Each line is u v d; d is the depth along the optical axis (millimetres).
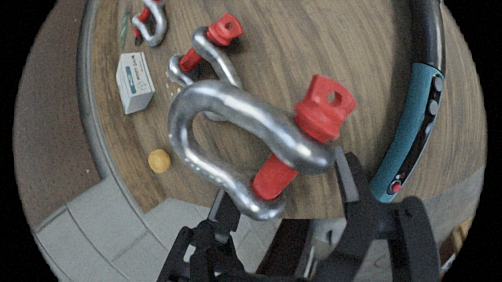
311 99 56
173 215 421
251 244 713
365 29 66
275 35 104
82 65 195
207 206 269
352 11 64
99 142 265
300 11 85
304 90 113
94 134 251
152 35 163
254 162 167
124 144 308
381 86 78
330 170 126
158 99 220
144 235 311
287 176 72
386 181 77
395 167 70
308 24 88
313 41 92
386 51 64
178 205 449
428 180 66
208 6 116
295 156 55
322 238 724
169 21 148
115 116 291
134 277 206
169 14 143
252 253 698
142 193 324
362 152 104
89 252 128
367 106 90
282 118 62
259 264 721
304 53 100
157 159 233
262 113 63
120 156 292
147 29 154
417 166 74
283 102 126
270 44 110
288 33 99
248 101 64
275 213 80
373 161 101
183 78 132
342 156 64
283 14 92
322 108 55
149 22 155
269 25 102
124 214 282
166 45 167
